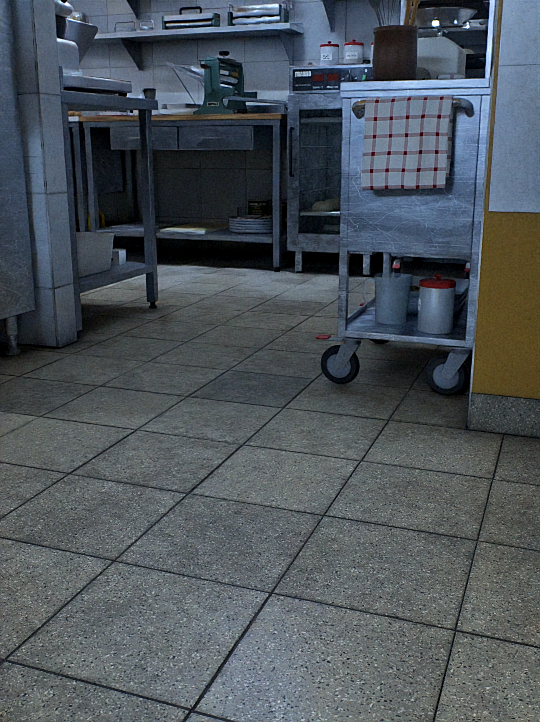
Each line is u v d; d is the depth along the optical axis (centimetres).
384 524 153.9
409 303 252.8
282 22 468.2
